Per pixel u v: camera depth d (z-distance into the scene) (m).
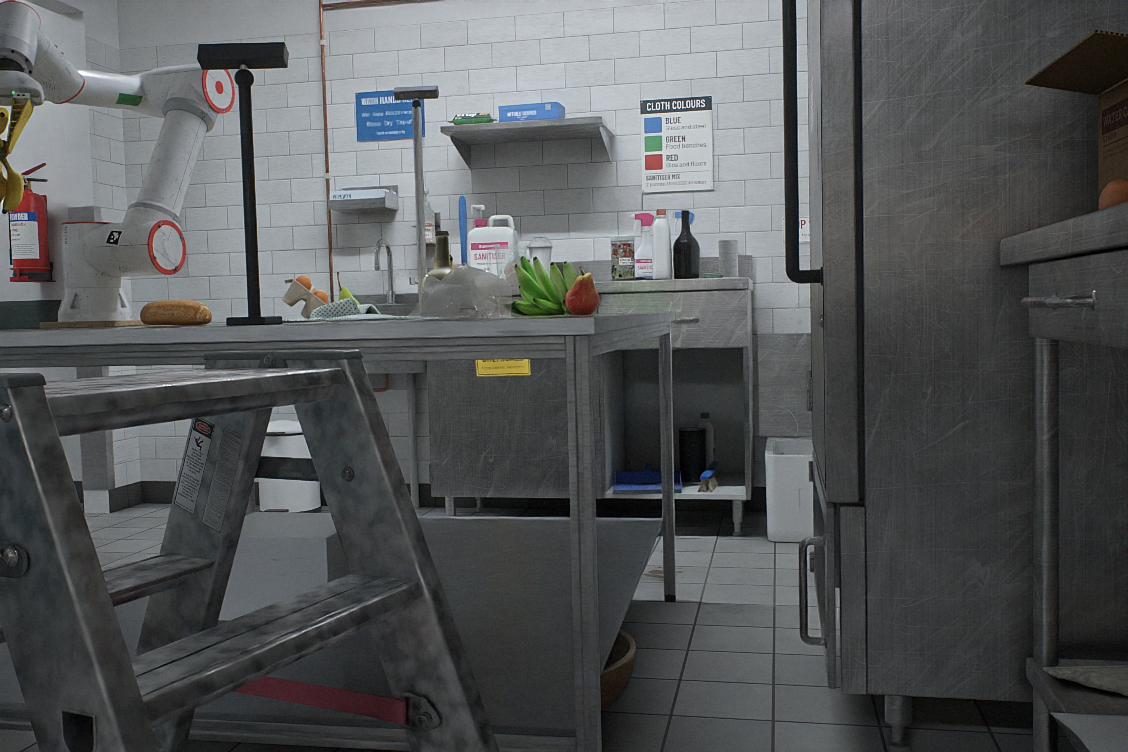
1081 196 1.706
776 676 2.266
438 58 4.235
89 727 0.770
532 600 2.091
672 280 3.569
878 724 1.993
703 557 3.364
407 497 1.109
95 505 4.424
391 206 4.222
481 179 4.231
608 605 2.042
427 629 1.082
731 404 4.069
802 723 2.007
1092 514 1.734
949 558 1.784
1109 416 1.719
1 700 1.608
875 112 1.763
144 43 4.494
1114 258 1.175
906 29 1.745
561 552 2.502
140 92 2.356
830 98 1.776
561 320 1.397
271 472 1.200
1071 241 1.288
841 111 1.774
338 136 4.343
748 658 2.386
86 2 4.308
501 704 1.539
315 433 1.130
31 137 4.634
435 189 4.273
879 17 1.752
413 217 4.299
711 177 4.036
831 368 1.804
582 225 4.159
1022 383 1.743
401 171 4.297
